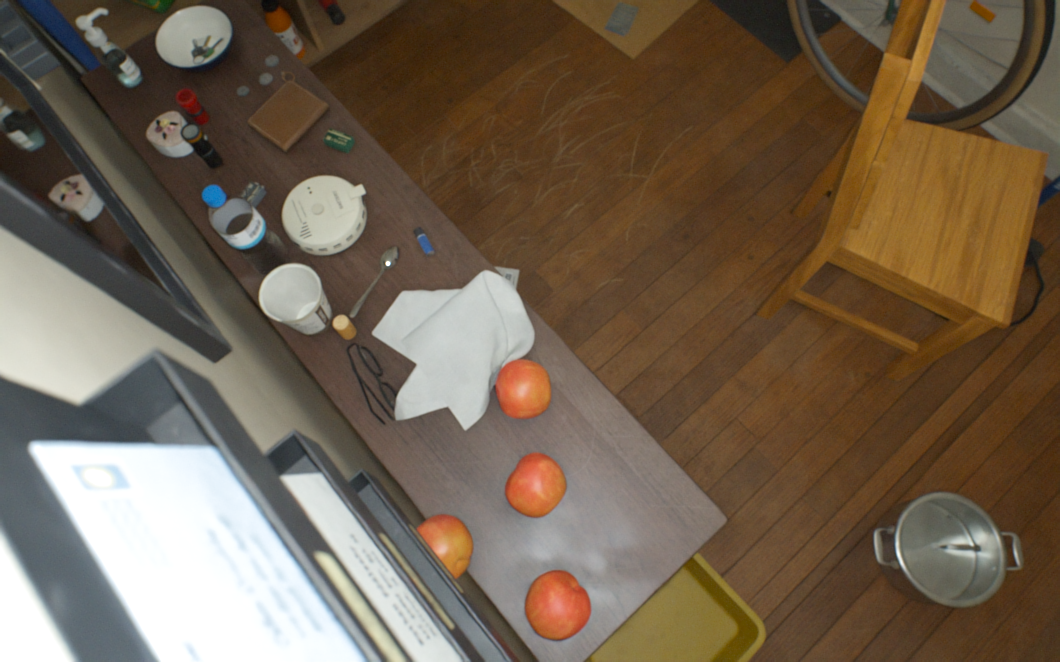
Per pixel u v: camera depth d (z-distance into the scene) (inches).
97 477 11.69
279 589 13.33
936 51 81.66
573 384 41.14
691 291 76.73
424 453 40.07
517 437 40.20
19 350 13.58
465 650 20.10
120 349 19.23
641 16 89.42
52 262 19.53
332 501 22.23
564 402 40.79
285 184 46.33
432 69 87.88
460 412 40.74
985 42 77.13
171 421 16.20
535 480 36.13
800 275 64.68
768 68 86.31
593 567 37.69
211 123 48.16
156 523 11.99
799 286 66.49
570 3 90.49
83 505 10.96
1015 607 65.00
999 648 63.89
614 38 88.38
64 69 67.36
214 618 11.37
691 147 82.85
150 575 10.97
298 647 12.49
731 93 85.24
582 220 80.07
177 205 68.09
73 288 19.49
